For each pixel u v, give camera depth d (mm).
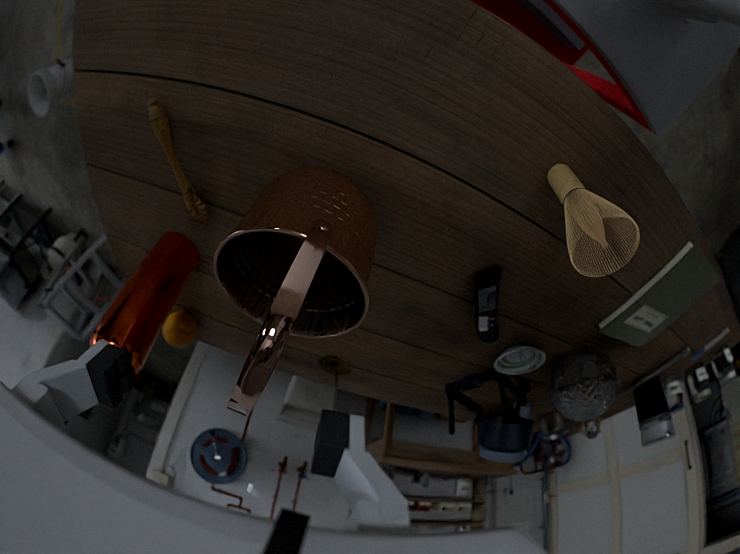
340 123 241
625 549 1209
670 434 394
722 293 283
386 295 417
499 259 337
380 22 169
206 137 258
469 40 169
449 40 172
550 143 220
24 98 706
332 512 1733
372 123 238
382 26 171
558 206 267
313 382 1968
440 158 255
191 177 298
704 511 761
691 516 821
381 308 441
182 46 179
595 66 649
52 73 554
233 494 1564
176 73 200
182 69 198
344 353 568
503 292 379
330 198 231
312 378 695
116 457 3652
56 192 1354
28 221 1406
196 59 192
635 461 1624
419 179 275
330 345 551
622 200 239
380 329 485
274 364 147
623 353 458
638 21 177
